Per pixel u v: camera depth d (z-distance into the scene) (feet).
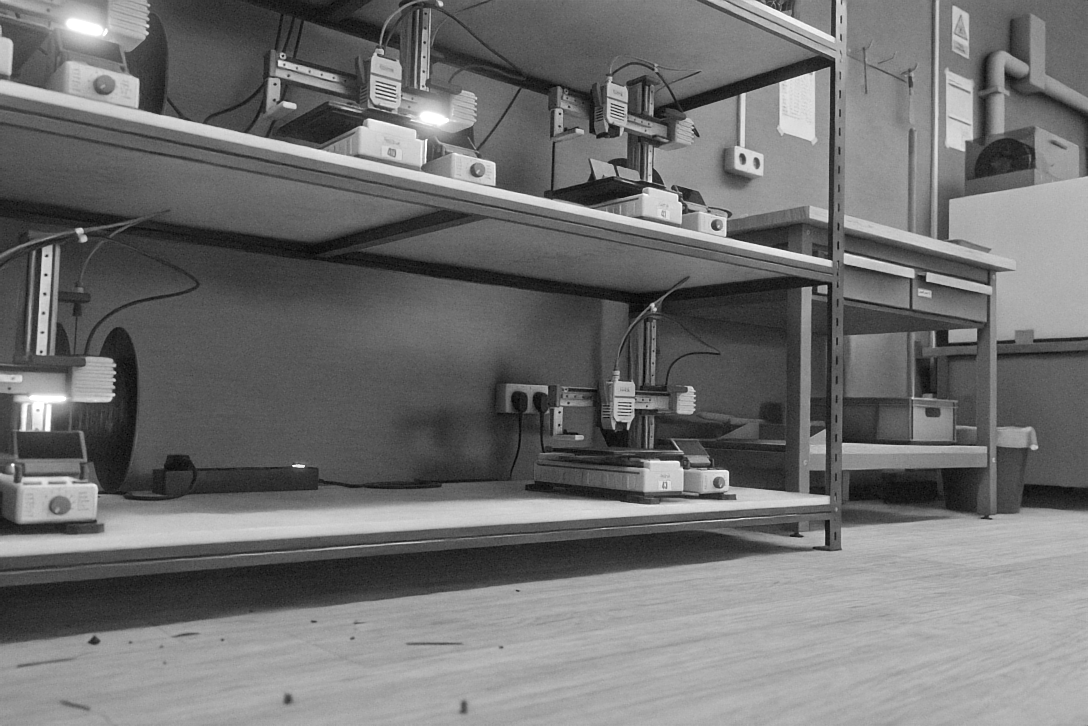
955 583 5.218
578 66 7.108
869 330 9.621
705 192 9.296
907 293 8.134
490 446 7.570
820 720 2.727
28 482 3.519
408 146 4.544
